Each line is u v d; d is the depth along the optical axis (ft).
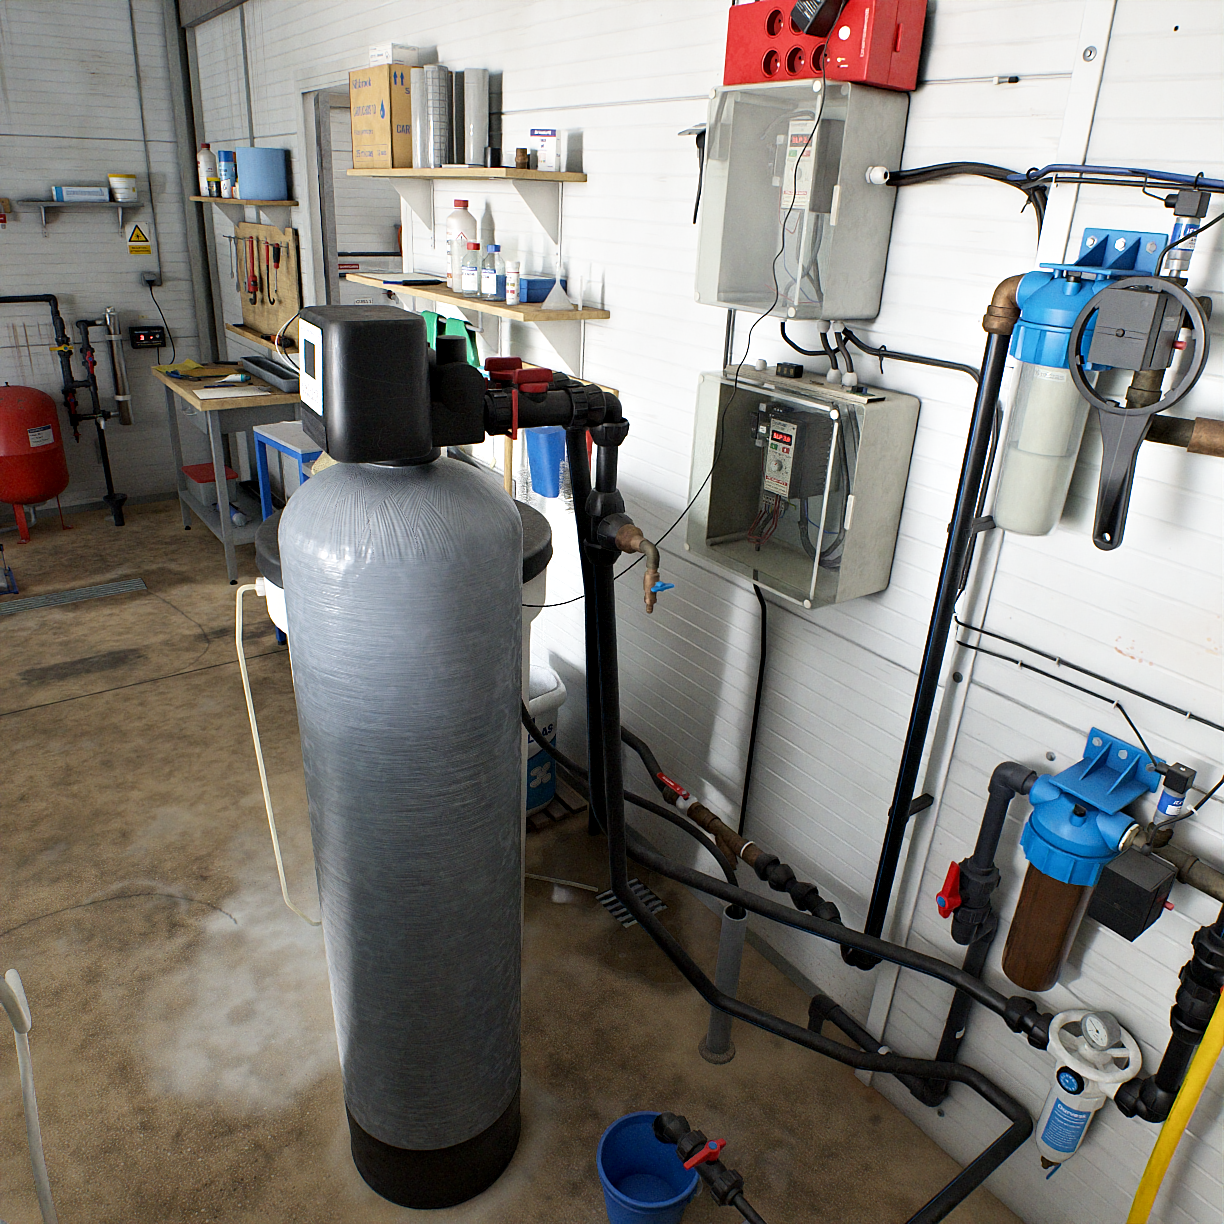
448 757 4.185
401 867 4.361
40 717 10.253
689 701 7.652
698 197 5.830
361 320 3.531
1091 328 3.718
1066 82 4.216
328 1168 5.669
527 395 4.071
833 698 6.315
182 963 7.126
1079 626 4.490
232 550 13.732
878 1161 5.902
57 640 11.984
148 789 9.158
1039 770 4.837
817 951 6.998
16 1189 5.376
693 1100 6.272
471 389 3.905
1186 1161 4.568
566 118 7.331
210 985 6.946
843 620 6.093
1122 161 3.868
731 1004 5.819
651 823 8.517
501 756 4.436
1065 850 4.241
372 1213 5.425
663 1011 6.974
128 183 14.815
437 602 3.853
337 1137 5.869
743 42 5.114
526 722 5.726
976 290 4.829
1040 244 4.213
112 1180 5.485
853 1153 5.949
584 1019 6.867
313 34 10.967
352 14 10.016
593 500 4.482
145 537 15.603
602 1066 6.492
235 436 17.625
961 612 5.003
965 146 4.697
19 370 15.245
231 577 13.872
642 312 7.093
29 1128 4.073
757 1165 5.847
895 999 6.056
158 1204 5.373
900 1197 5.677
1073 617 4.506
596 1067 6.482
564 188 7.551
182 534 15.819
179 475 15.605
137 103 14.847
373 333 3.540
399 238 17.808
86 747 9.767
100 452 16.252
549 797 8.934
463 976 4.767
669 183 6.538
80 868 8.038
